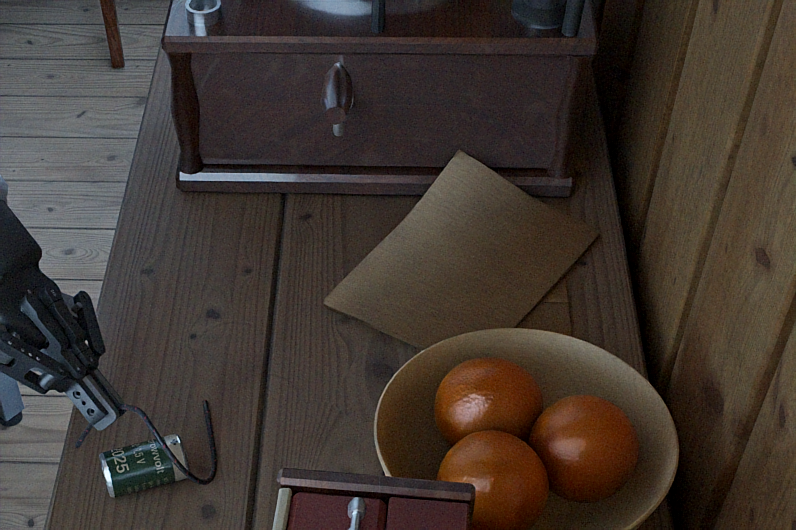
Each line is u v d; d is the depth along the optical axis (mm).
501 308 1010
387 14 1027
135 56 2638
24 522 1826
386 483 670
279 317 1024
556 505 879
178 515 892
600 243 1072
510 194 1092
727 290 824
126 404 886
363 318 1011
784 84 721
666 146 1015
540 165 1102
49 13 2764
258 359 993
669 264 987
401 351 994
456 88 1047
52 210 2305
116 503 901
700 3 924
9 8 2784
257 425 948
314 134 1092
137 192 1140
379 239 1085
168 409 960
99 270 2189
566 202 1110
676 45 986
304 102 1068
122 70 2604
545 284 1027
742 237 794
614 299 1025
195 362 993
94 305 2130
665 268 1000
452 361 891
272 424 947
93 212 2297
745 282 785
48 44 2680
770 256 737
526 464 787
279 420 949
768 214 743
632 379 857
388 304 1019
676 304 960
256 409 957
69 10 2770
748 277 779
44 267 2200
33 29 2722
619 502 849
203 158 1120
